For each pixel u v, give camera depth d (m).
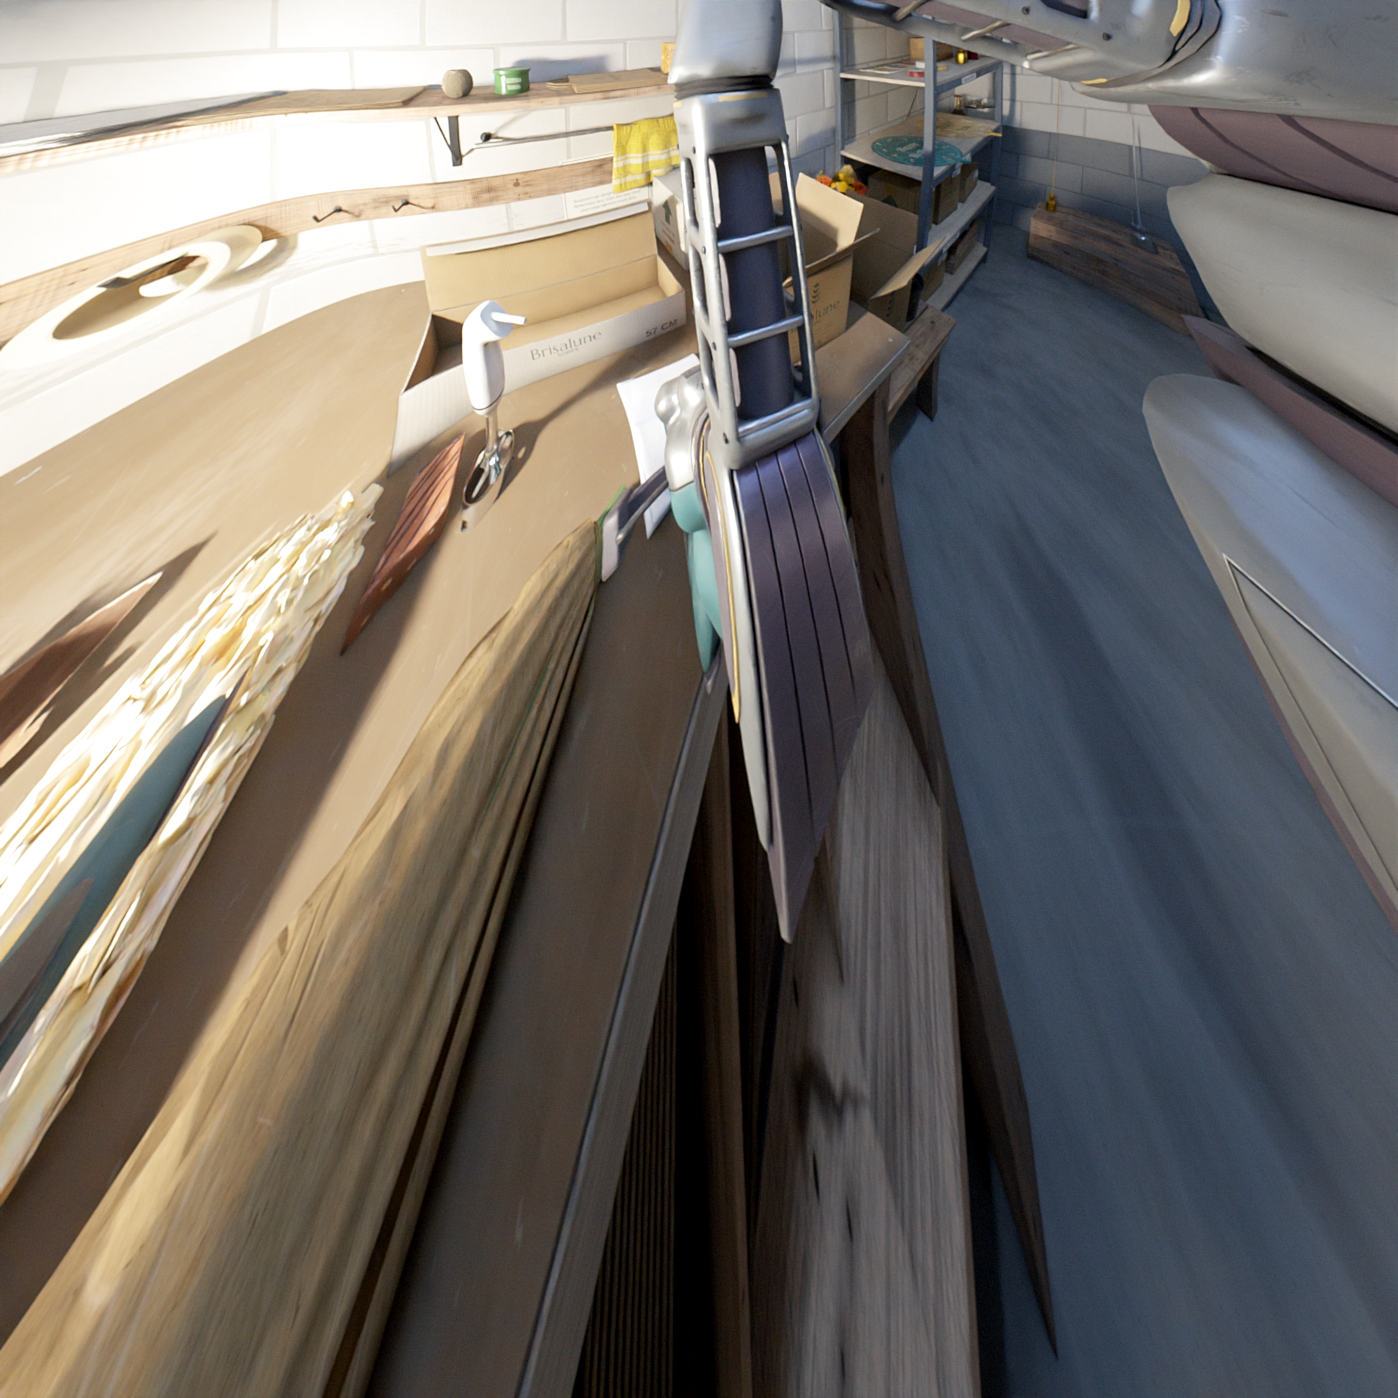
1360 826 0.130
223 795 0.283
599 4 1.051
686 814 0.276
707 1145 0.450
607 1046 0.249
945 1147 0.465
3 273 0.493
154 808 0.203
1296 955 0.622
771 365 0.174
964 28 0.269
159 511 0.423
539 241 0.685
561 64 0.982
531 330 0.617
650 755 0.276
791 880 0.120
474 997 0.242
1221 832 0.649
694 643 0.296
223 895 0.288
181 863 0.275
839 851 0.507
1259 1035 0.593
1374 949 0.641
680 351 0.594
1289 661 0.124
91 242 0.509
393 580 0.332
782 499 0.145
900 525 0.753
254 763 0.308
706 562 0.217
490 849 0.251
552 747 0.273
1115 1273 0.533
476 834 0.251
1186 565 0.799
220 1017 0.272
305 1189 0.219
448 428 0.418
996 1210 0.532
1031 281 1.423
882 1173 0.460
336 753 0.300
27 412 0.506
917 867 0.509
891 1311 0.446
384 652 0.317
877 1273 0.449
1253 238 0.177
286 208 0.580
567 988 0.254
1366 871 0.136
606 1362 0.377
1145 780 0.652
